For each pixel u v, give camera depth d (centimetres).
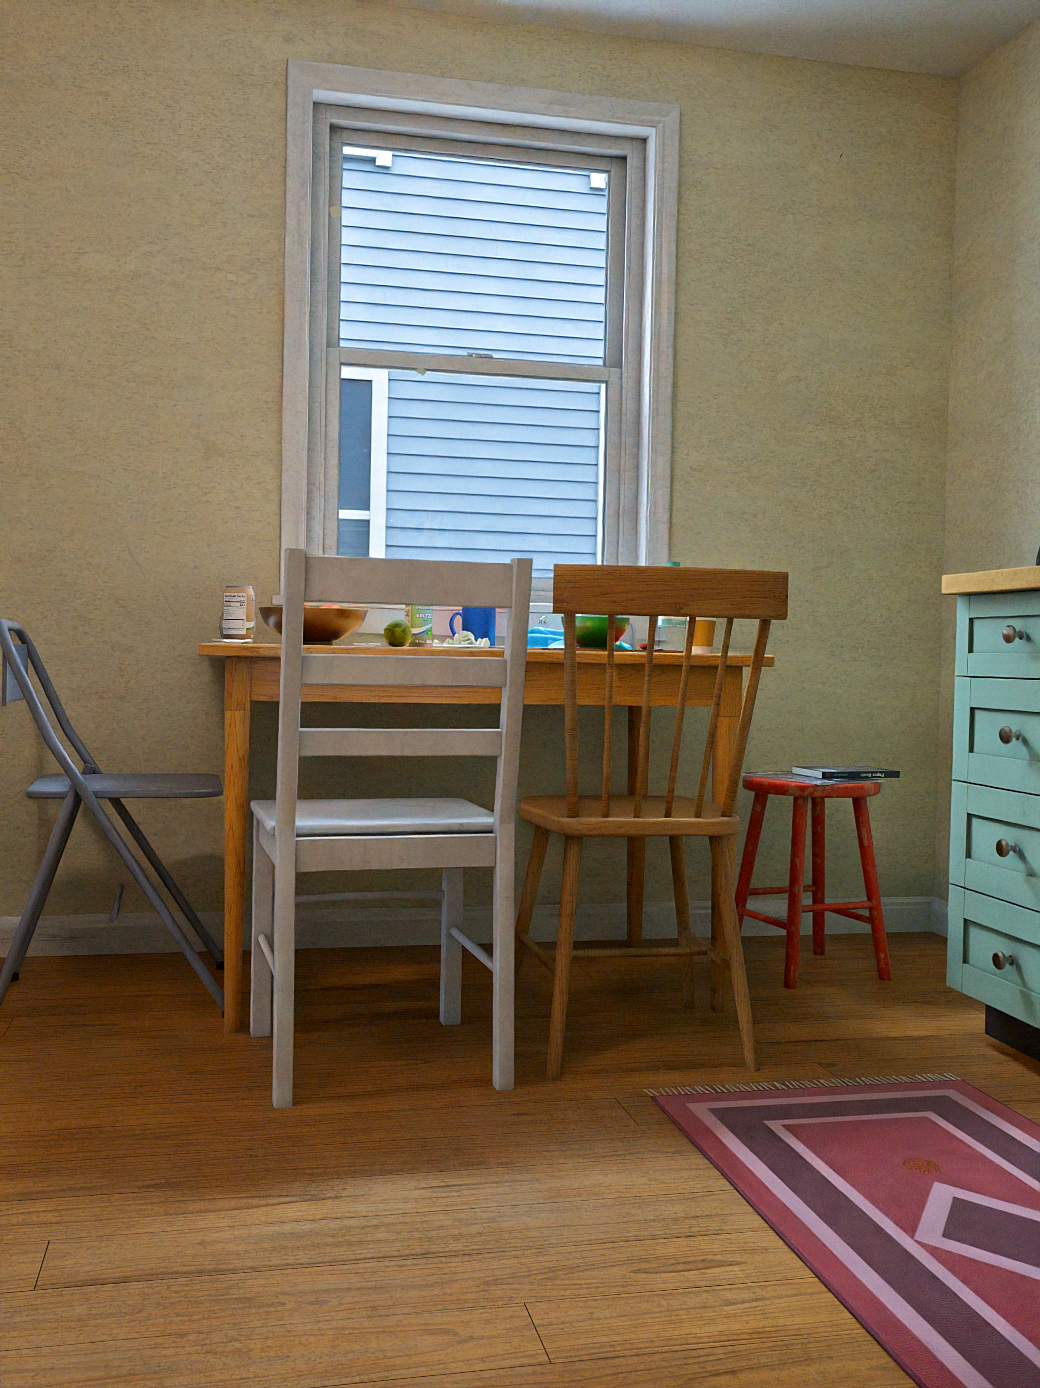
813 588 354.0
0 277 307.3
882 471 357.3
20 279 308.2
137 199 313.4
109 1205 174.4
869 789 302.0
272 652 246.8
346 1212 173.6
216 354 318.4
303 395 322.2
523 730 337.8
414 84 325.5
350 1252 162.1
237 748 250.9
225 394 319.1
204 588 319.4
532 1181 185.0
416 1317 146.7
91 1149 193.5
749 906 351.7
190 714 319.6
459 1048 246.2
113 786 267.1
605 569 223.9
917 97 356.2
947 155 358.6
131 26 311.9
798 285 350.4
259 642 322.6
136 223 313.5
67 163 309.7
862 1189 183.6
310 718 325.9
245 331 319.7
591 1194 181.0
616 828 234.5
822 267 351.8
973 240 350.3
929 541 361.0
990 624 249.2
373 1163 190.3
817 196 350.8
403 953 322.6
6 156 306.8
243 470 320.6
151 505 316.1
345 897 255.2
